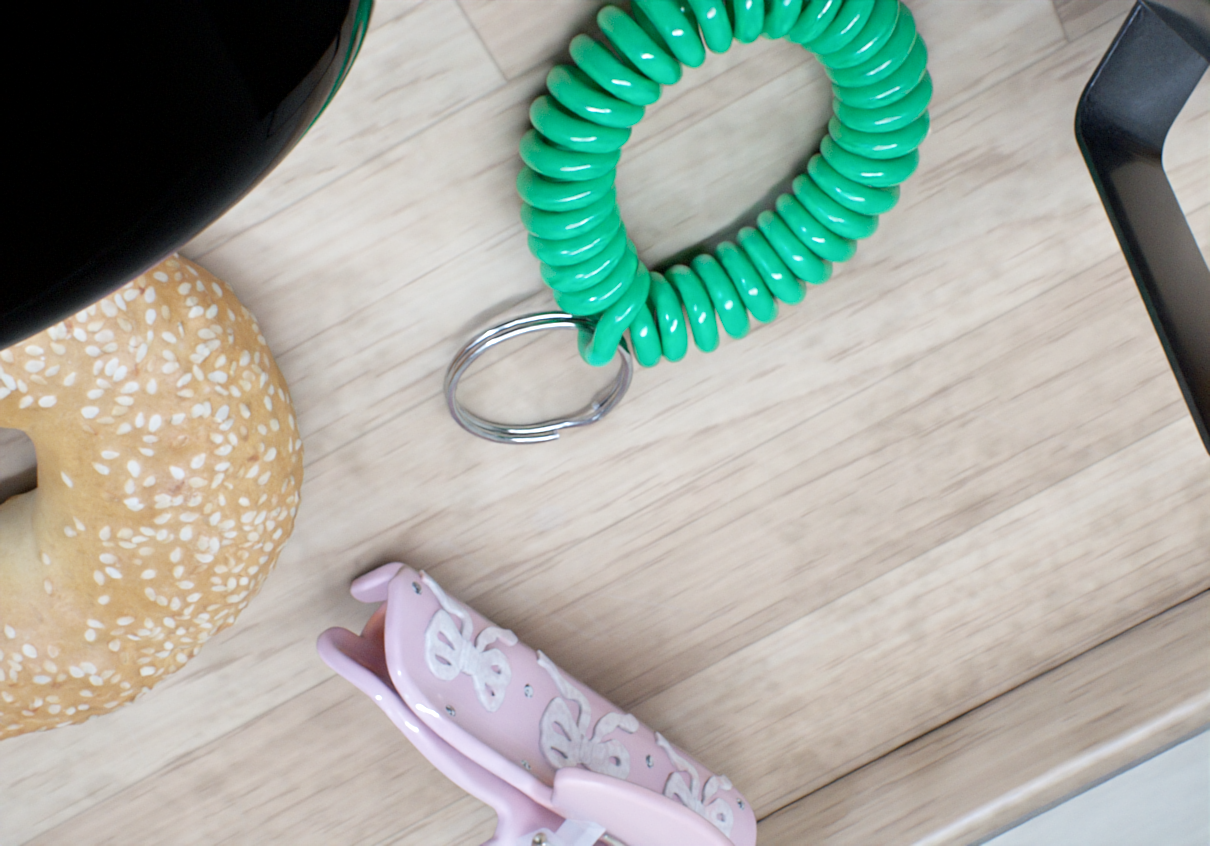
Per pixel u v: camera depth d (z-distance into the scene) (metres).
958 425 0.370
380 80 0.300
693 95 0.315
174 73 0.191
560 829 0.354
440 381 0.336
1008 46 0.324
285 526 0.318
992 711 0.415
